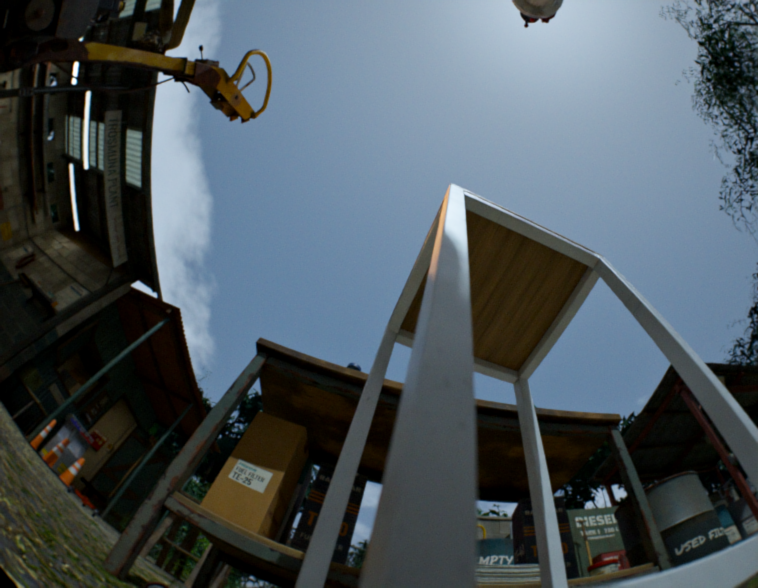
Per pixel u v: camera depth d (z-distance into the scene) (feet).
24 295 5.882
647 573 1.185
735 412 0.680
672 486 2.318
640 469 11.668
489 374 2.457
